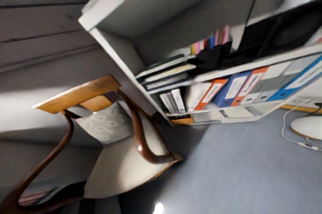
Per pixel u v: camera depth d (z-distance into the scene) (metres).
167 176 0.555
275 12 0.304
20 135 0.455
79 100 0.471
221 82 0.338
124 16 0.208
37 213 0.256
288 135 0.514
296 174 0.389
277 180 0.393
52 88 0.451
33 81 0.401
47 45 0.350
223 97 0.422
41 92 0.433
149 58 0.473
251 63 0.265
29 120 0.451
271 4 0.289
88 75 0.523
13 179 0.338
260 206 0.354
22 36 0.289
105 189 0.334
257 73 0.294
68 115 0.490
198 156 0.588
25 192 0.308
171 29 0.359
